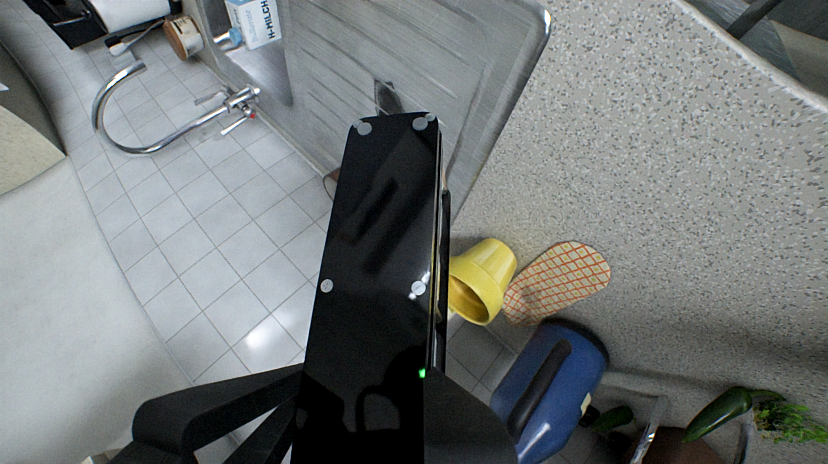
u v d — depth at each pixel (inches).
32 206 22.48
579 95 9.08
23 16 33.26
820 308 6.58
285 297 23.72
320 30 15.74
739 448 10.43
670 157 8.14
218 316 22.14
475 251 16.46
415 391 4.13
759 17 7.84
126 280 21.66
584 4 7.12
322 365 4.50
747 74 5.22
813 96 4.92
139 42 34.13
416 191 5.38
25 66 29.31
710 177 7.50
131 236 23.25
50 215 22.55
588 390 14.84
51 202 23.07
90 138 26.46
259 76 26.21
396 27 12.35
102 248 22.57
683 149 7.69
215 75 32.79
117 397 18.31
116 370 19.07
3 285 19.22
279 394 3.98
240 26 18.40
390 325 4.55
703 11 9.84
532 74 9.72
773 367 8.61
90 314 20.18
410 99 14.77
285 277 24.39
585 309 15.49
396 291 4.74
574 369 14.96
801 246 6.19
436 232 5.46
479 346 24.71
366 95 16.91
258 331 22.27
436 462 2.21
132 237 23.24
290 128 27.29
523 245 15.87
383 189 5.53
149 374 19.60
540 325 18.34
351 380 4.34
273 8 18.86
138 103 29.41
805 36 16.06
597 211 11.40
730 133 6.34
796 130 5.10
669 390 14.22
